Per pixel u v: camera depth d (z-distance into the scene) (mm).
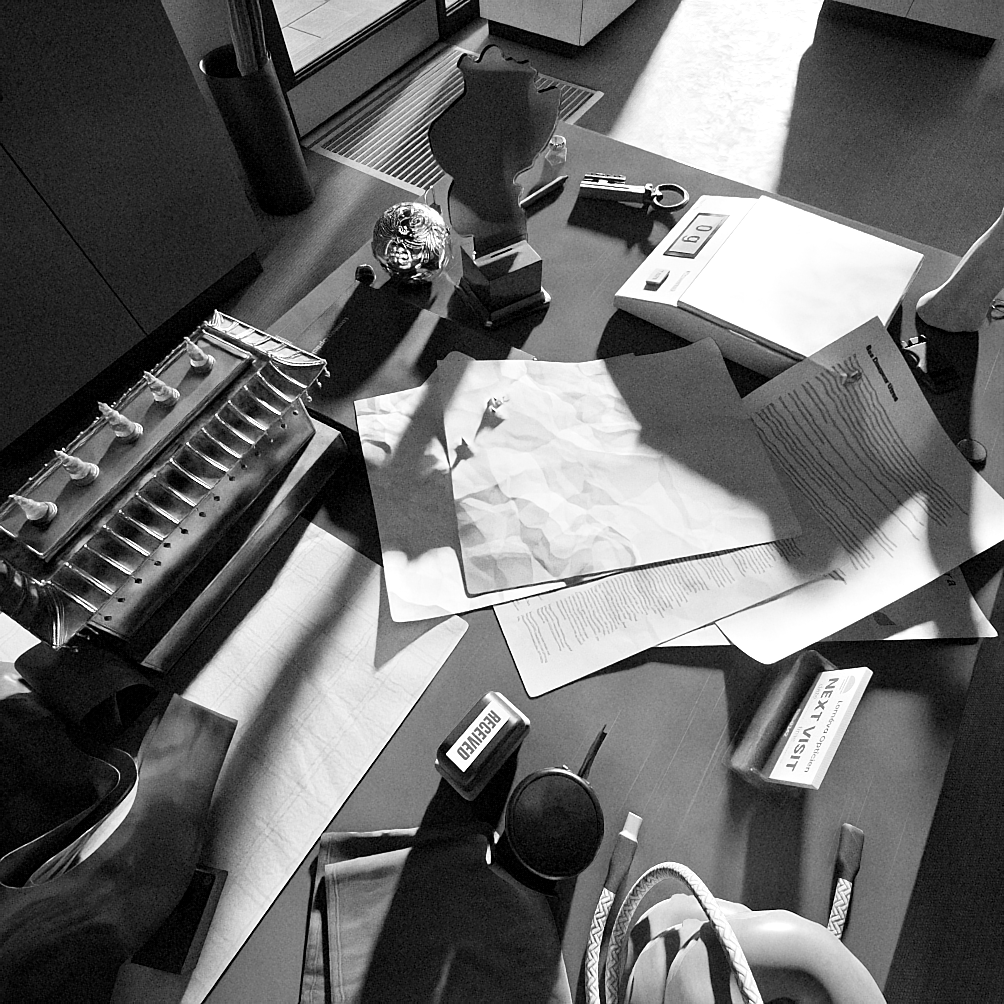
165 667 433
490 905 363
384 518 495
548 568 472
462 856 375
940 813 1168
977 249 531
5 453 1642
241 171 2129
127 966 354
